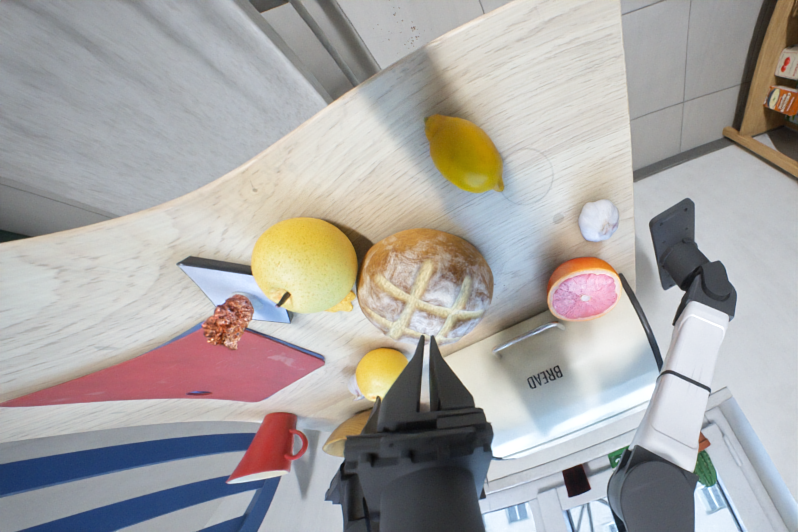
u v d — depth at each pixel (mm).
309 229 164
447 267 221
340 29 460
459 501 114
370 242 228
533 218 273
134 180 295
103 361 225
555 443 513
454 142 155
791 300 597
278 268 147
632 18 603
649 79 761
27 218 580
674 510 167
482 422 139
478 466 141
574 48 158
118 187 298
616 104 200
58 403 245
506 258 306
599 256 358
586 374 384
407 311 222
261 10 337
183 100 257
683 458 199
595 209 257
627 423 575
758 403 509
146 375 243
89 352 215
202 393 296
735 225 772
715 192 873
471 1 492
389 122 159
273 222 175
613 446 557
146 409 295
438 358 170
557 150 220
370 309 212
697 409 231
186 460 755
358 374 322
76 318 190
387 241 211
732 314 284
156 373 244
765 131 974
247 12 232
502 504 651
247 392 321
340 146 157
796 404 480
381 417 116
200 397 297
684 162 1010
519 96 176
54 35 231
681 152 1039
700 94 841
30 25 229
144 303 190
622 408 438
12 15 226
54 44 234
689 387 245
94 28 229
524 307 398
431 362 174
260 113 276
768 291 630
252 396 333
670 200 914
